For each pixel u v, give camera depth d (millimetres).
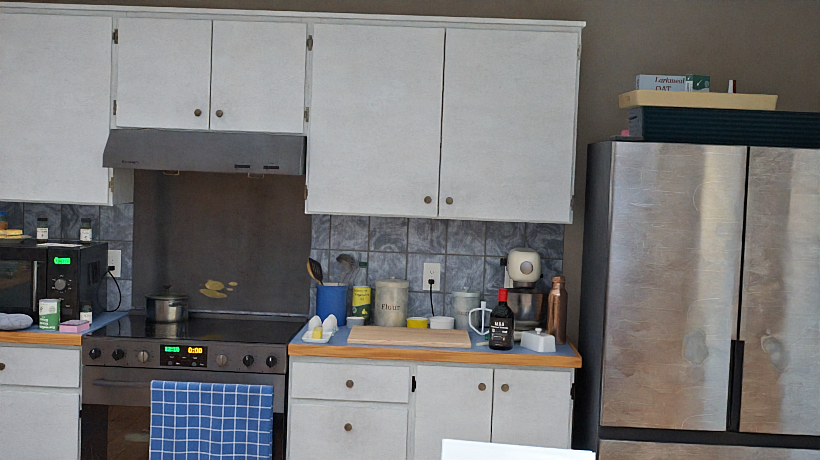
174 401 4156
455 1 4761
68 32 4501
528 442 4219
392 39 4457
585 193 4706
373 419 4235
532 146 4460
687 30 4733
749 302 3936
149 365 4225
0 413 4286
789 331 3932
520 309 4443
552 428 4213
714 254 3928
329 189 4499
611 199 3942
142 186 4838
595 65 4755
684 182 3916
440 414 4225
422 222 4809
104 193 4532
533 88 4447
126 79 4503
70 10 4516
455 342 4276
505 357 4179
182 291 4858
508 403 4213
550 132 4455
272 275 4840
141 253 4855
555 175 4463
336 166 4493
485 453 1654
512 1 4753
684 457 3973
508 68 4447
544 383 4204
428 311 4829
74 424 4278
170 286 4683
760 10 4718
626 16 4739
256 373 4249
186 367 4220
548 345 4247
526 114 4454
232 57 4483
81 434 4249
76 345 4237
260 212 4826
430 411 4226
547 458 1634
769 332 3934
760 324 3937
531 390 4207
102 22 4494
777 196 3909
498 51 4444
